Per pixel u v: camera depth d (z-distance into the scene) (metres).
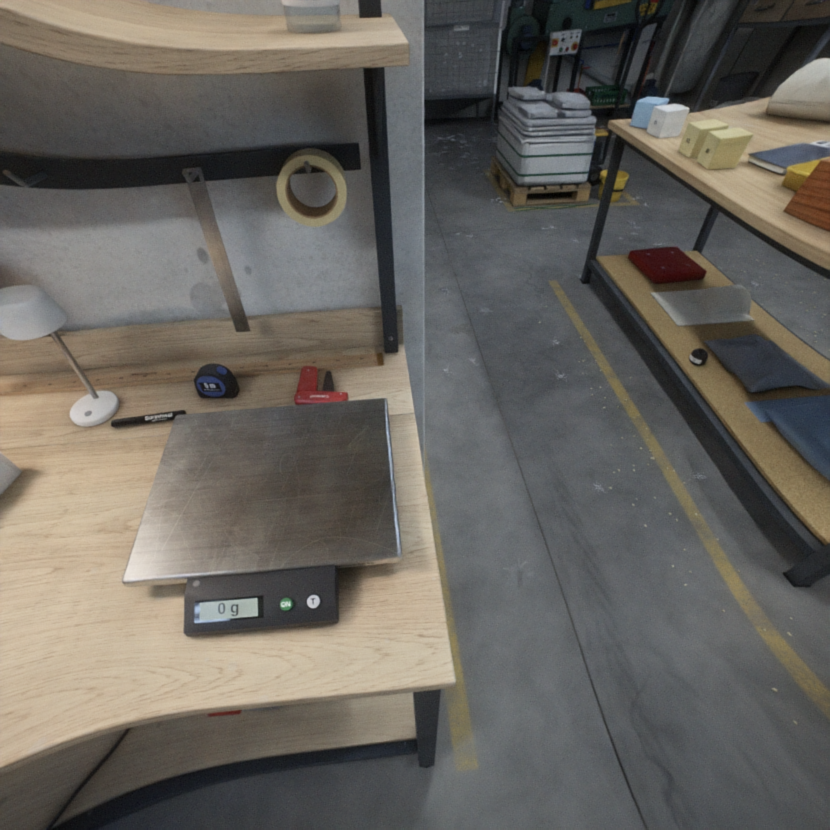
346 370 0.992
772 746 1.262
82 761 1.093
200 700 0.561
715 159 1.754
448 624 1.472
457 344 2.482
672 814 1.167
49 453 0.846
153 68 0.470
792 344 2.132
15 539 0.724
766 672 1.362
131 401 0.939
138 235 0.863
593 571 1.582
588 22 4.565
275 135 0.772
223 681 0.575
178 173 0.753
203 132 0.757
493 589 1.548
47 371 1.009
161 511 0.702
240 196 0.835
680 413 2.088
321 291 0.982
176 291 0.950
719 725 1.275
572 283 2.880
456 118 5.593
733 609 1.477
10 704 0.578
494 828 1.135
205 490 0.728
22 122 0.741
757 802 1.199
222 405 0.925
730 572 1.562
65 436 0.875
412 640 0.607
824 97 1.968
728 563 1.585
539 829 1.136
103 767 1.081
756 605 1.486
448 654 0.594
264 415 0.841
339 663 0.589
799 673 1.368
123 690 0.572
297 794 1.182
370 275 0.968
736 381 1.966
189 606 0.611
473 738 1.253
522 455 1.941
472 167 4.361
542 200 3.734
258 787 1.194
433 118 5.602
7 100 0.727
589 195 3.843
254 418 0.836
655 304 2.384
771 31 4.640
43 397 0.954
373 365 0.999
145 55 0.465
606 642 1.419
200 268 0.921
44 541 0.719
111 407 0.907
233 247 0.899
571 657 1.392
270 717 1.120
